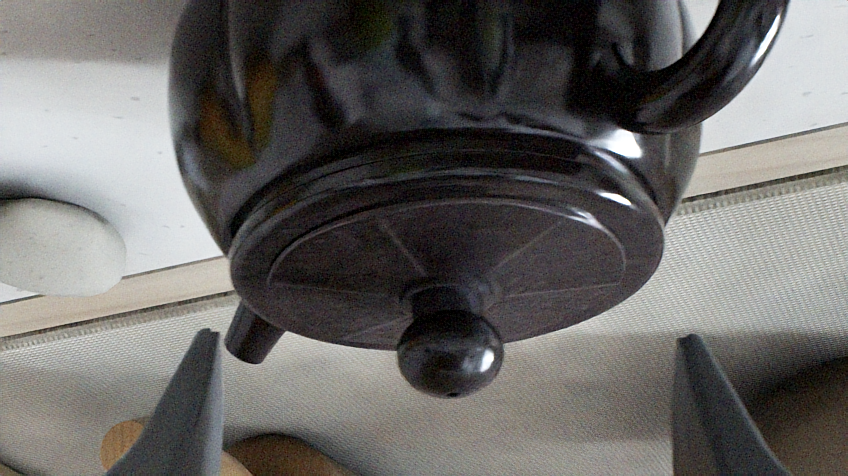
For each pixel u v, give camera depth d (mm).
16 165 403
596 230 286
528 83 272
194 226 433
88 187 414
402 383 534
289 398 545
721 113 384
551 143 276
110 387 535
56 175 408
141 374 525
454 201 276
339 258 293
